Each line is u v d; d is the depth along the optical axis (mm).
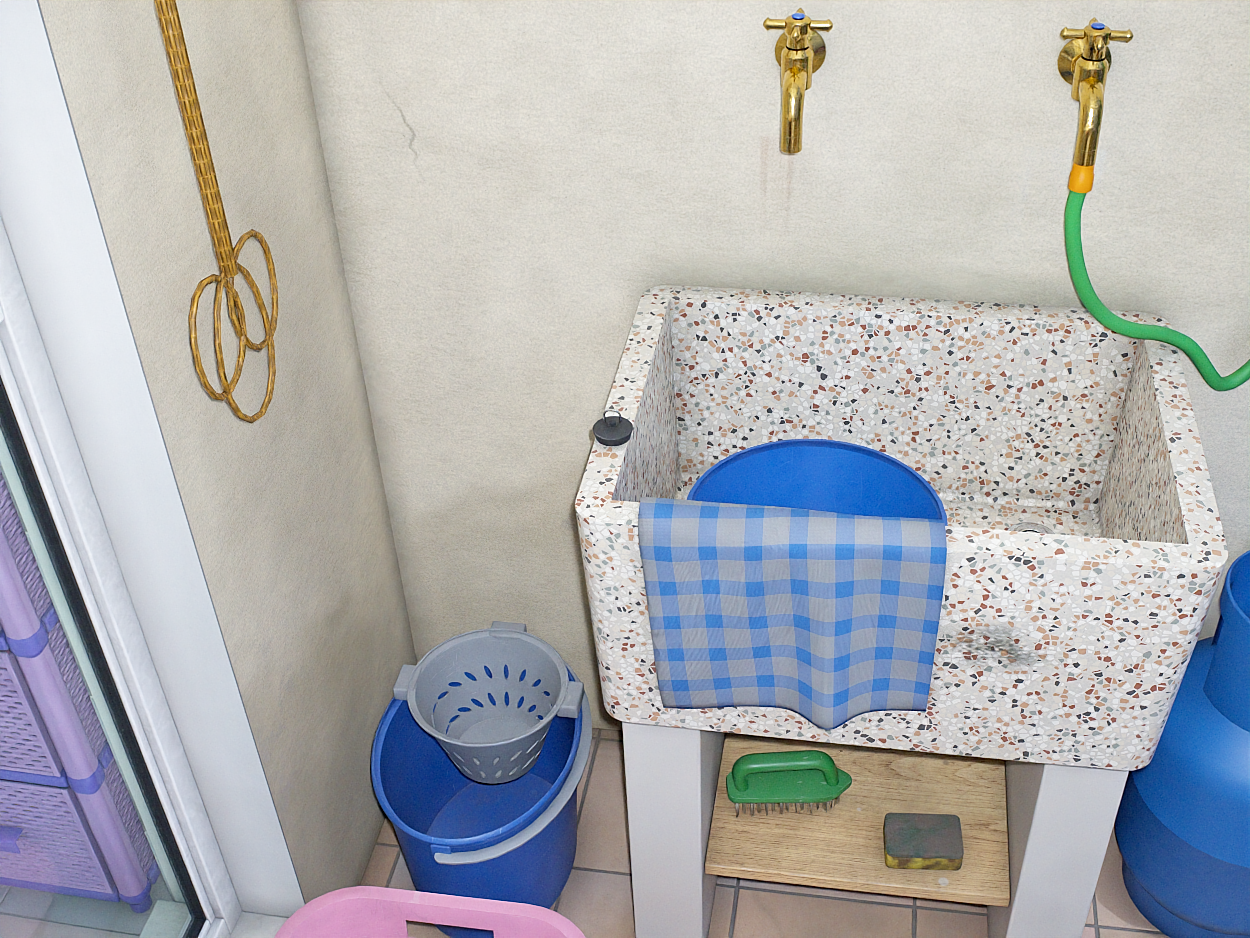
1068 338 1621
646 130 1594
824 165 1584
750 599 1366
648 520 1344
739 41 1512
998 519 1737
